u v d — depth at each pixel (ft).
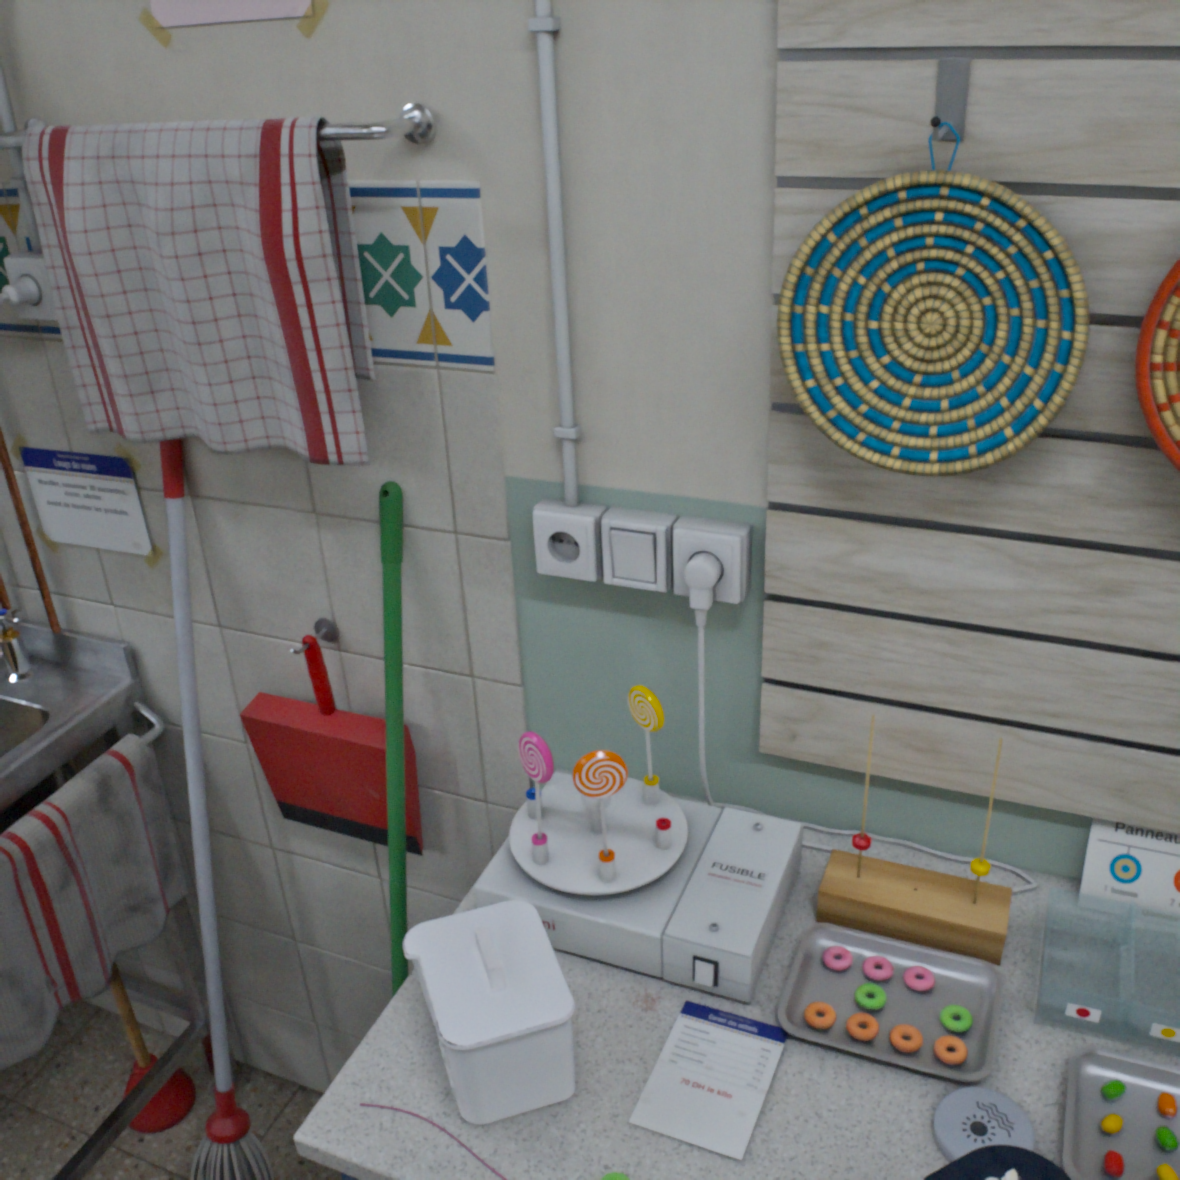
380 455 4.348
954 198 2.993
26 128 4.256
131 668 5.492
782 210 3.293
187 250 3.799
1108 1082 3.185
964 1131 3.066
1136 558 3.345
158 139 3.735
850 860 3.935
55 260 4.138
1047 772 3.789
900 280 3.208
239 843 5.884
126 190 3.865
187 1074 6.799
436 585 4.536
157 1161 6.362
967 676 3.745
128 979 6.813
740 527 3.841
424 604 4.607
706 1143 3.124
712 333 3.618
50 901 4.891
